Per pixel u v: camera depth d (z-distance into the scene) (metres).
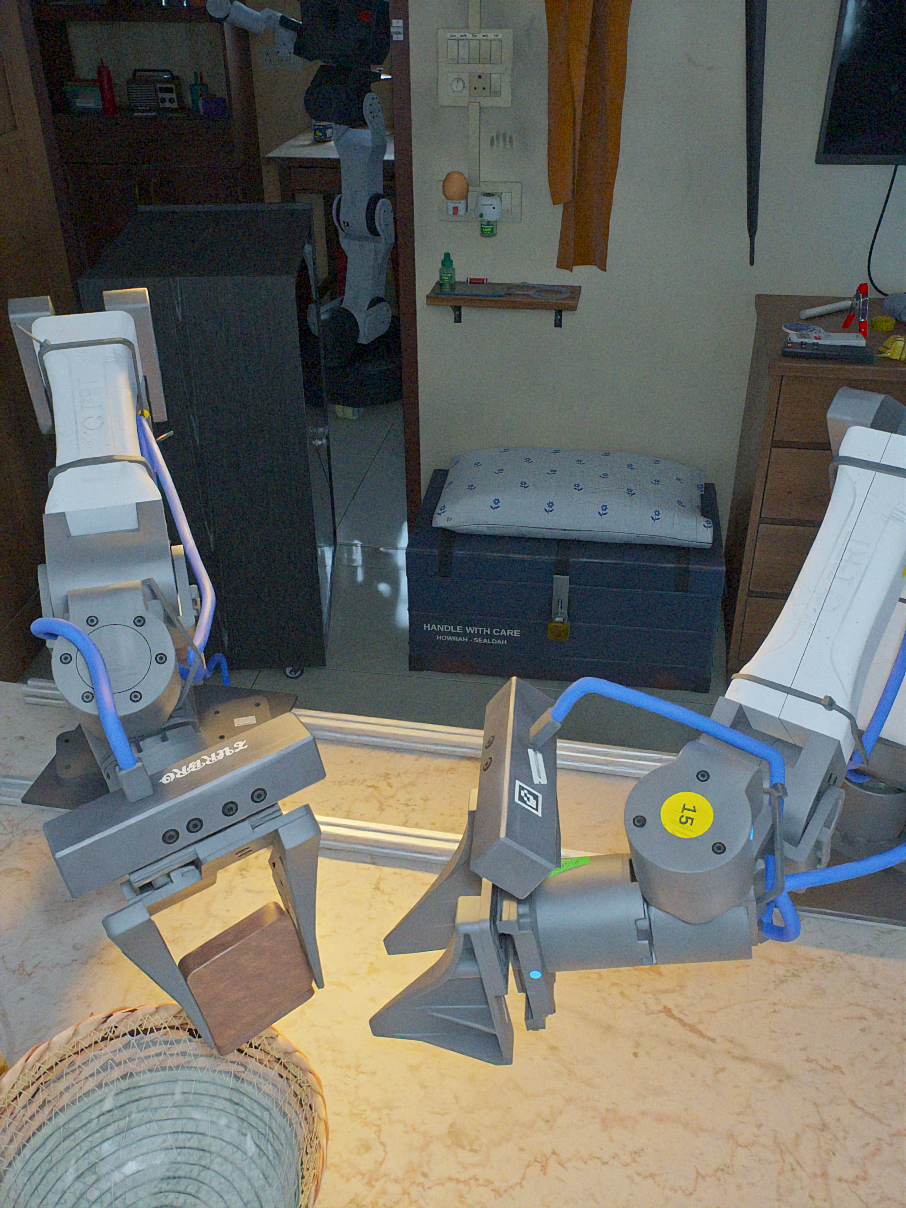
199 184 4.663
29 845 0.997
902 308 2.311
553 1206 0.718
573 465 2.576
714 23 2.275
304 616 2.510
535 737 0.549
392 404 4.102
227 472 2.315
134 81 4.677
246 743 0.528
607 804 1.032
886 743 0.839
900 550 0.612
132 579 0.621
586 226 2.503
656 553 2.462
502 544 2.504
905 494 0.618
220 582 2.454
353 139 3.803
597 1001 0.849
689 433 2.739
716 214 2.464
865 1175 0.734
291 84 4.685
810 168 2.385
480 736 1.090
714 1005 0.845
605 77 2.303
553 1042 0.819
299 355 2.189
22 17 2.556
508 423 2.805
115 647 0.540
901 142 2.260
